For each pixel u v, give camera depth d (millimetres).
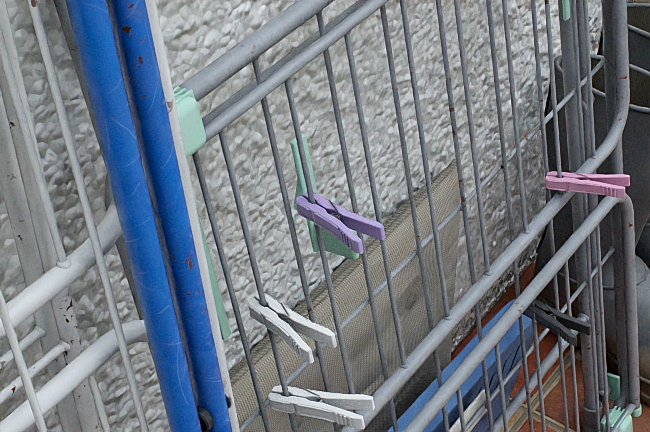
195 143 719
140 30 528
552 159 1410
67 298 738
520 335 1187
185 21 811
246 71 898
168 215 586
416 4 1074
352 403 854
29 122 657
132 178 553
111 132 537
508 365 1253
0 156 682
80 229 813
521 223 1563
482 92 1283
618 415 1410
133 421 974
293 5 802
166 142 564
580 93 1162
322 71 991
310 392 863
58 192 778
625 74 1183
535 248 1652
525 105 1402
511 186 1480
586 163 1174
